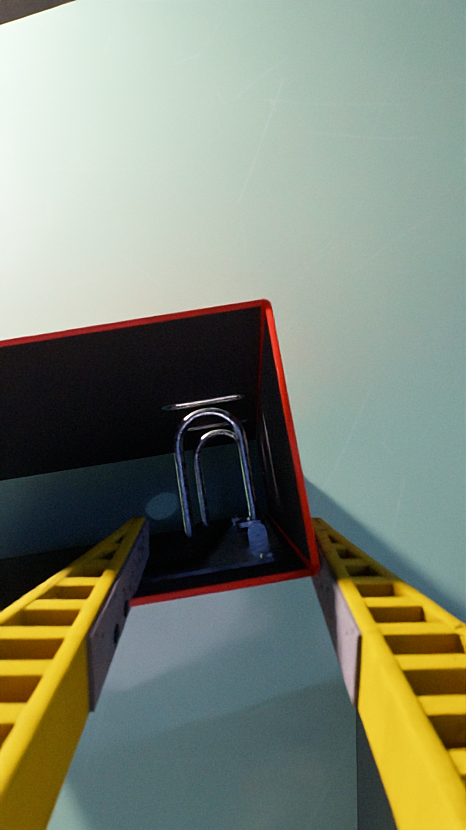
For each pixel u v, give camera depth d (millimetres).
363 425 445
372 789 340
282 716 400
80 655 80
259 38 525
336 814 386
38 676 72
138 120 506
